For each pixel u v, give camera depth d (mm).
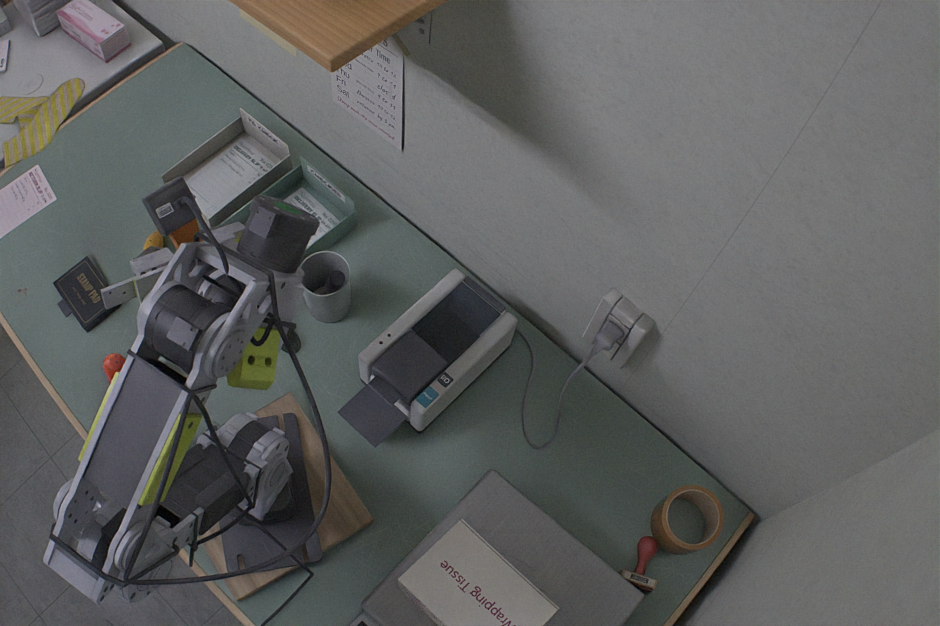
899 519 588
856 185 553
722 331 825
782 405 829
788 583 736
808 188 596
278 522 947
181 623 1611
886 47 447
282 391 1055
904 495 616
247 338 591
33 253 1121
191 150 1230
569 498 1018
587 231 888
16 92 1276
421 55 874
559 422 973
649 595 963
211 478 741
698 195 708
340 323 1108
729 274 752
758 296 740
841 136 533
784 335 748
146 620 1604
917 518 552
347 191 1211
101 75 1301
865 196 553
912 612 441
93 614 1592
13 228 1138
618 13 617
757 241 689
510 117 840
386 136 1068
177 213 658
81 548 600
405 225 1190
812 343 722
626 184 777
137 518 554
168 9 1326
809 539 785
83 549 598
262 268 576
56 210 1160
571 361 1109
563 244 945
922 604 436
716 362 874
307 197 1196
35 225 1145
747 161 630
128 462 550
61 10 1307
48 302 1085
